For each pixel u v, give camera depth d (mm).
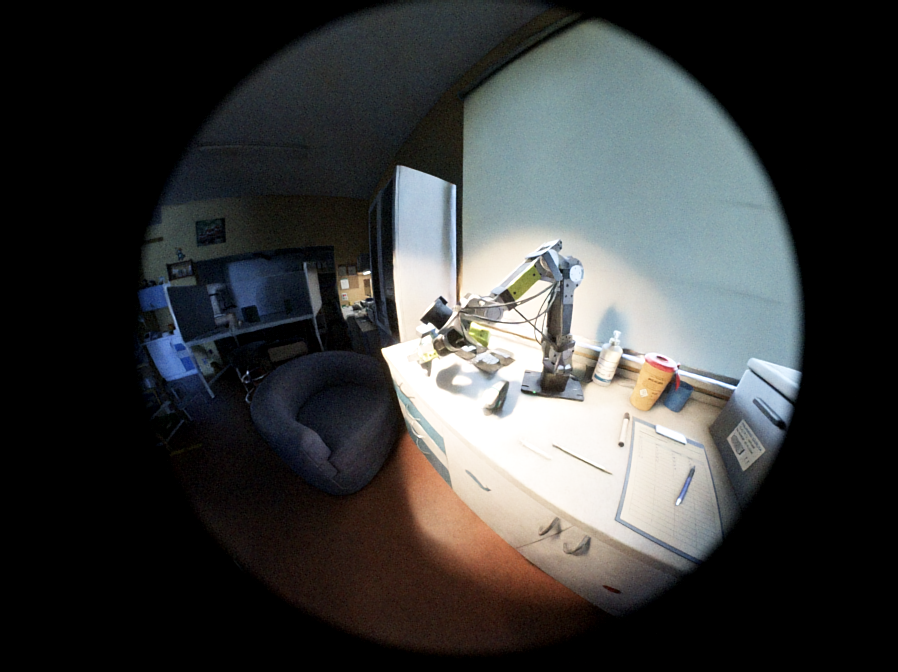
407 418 853
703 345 257
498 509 359
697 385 264
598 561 116
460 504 647
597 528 117
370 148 1231
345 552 302
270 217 1443
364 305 2510
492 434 336
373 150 1278
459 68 466
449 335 378
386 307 1060
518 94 408
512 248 742
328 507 484
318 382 947
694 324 277
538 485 211
